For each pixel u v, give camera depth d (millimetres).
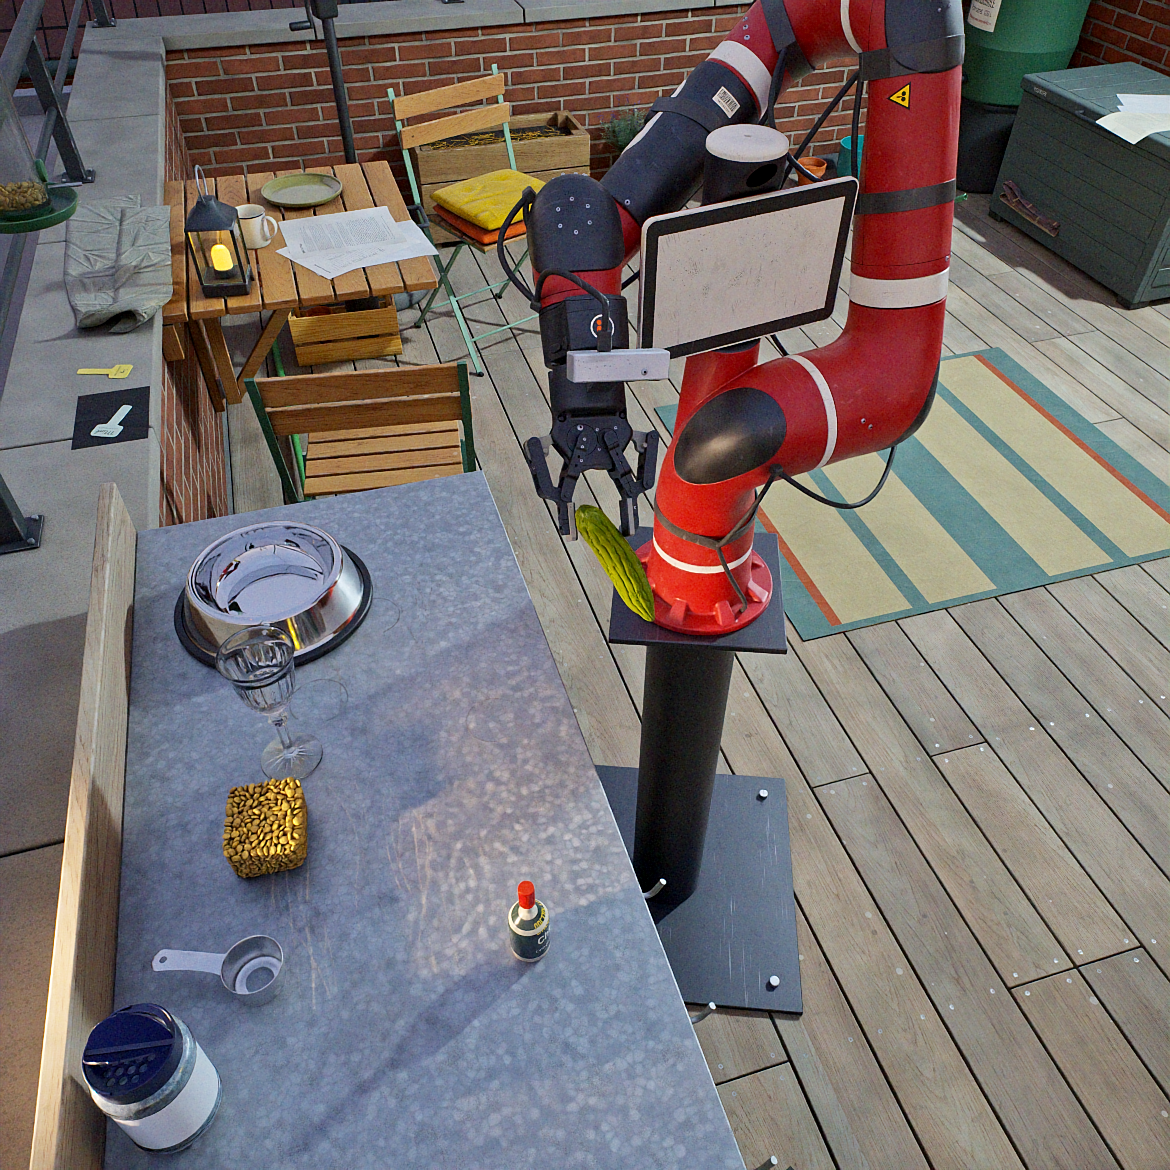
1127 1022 1742
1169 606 2501
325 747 1096
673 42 4067
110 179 2556
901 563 2616
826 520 2749
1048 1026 1736
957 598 2517
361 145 3977
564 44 3948
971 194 4427
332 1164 793
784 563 2618
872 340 1091
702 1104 825
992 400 3192
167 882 976
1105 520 2744
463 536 1361
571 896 962
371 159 4024
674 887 1844
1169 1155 1591
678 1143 803
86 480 1620
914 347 1085
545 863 989
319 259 2309
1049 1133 1612
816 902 1907
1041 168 3896
